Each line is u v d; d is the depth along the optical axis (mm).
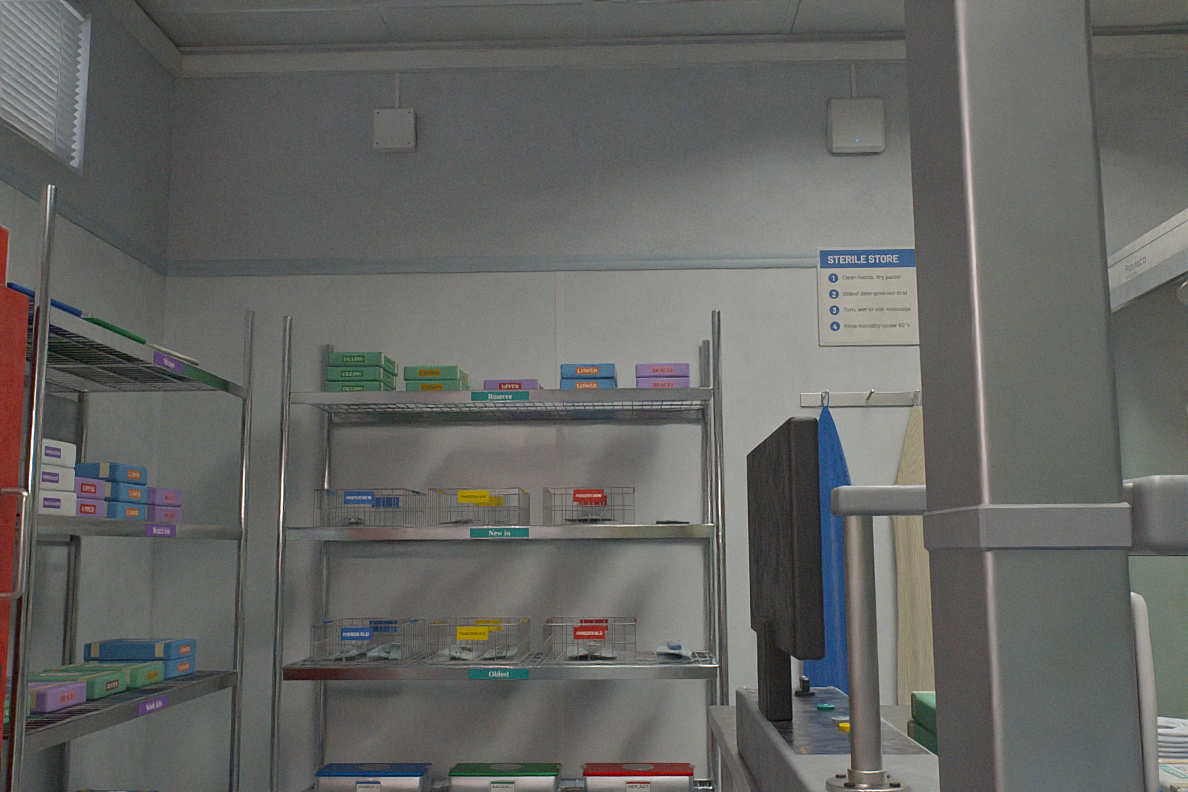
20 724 1811
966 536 500
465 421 3412
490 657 2986
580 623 3253
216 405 3444
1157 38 3463
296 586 3363
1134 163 3449
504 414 3394
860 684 954
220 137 3558
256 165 3542
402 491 3390
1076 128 502
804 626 1169
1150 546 932
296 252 3500
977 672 491
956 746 525
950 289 526
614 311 3442
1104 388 486
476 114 3540
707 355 3383
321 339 3461
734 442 3377
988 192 500
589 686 3296
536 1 3287
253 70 3547
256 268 3490
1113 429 484
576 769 3267
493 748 3282
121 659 2642
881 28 3493
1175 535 925
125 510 2393
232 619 3357
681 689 3287
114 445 3143
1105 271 494
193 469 3421
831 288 3421
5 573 1783
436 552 3363
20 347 1834
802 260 3436
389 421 3403
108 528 2129
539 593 3337
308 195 3523
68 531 1979
